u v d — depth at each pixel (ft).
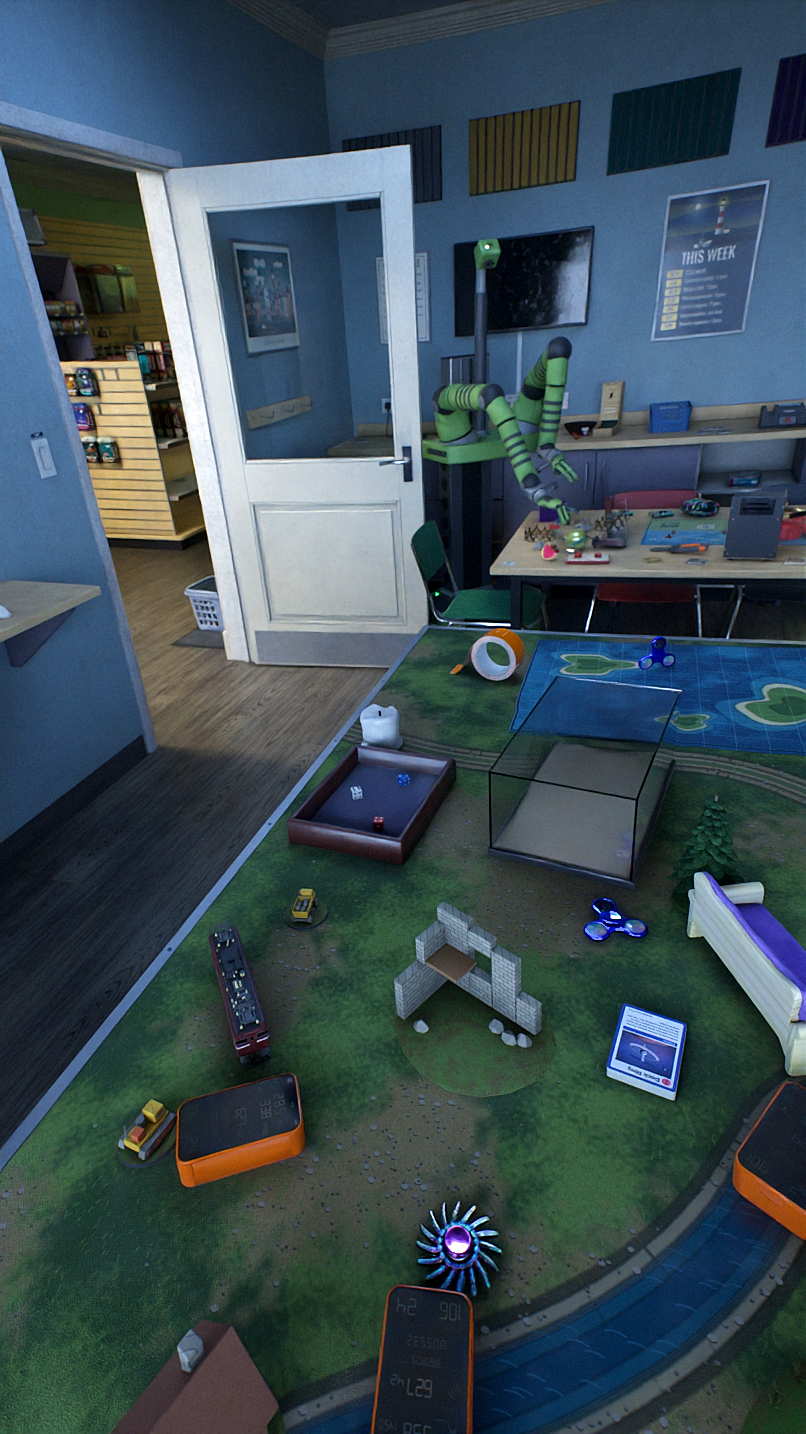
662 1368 2.043
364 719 4.663
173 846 9.109
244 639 13.770
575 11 13.403
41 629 8.382
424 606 12.641
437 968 2.892
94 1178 2.535
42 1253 2.366
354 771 4.502
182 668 13.884
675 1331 2.105
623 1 13.194
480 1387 2.025
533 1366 2.054
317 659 13.494
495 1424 1.968
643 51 13.347
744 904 3.178
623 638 6.093
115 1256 2.337
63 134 9.042
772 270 13.973
